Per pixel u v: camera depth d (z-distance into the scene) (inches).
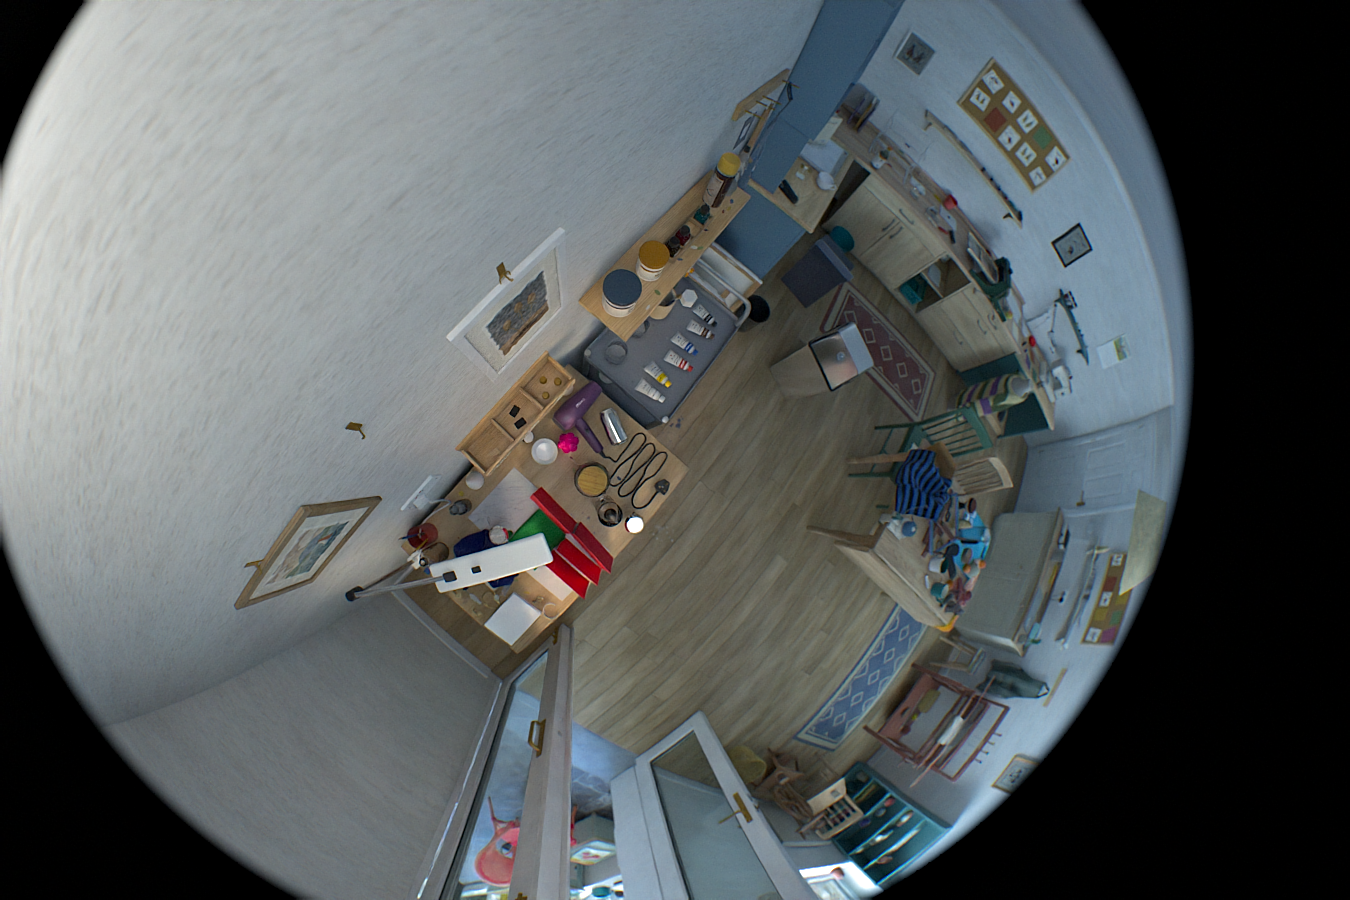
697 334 57.59
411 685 46.13
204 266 6.51
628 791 48.48
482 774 31.37
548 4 9.40
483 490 48.07
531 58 11.17
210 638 13.55
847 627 68.27
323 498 20.51
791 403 86.01
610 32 12.72
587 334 54.59
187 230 5.44
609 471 49.11
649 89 18.96
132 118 2.29
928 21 35.94
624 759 58.59
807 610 70.78
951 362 88.87
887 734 47.16
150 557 7.18
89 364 3.55
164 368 6.48
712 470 81.54
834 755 52.32
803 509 78.55
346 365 15.24
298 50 5.01
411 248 14.10
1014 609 38.46
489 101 11.51
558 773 24.87
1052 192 33.94
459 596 43.60
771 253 75.04
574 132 17.11
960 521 46.32
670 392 55.00
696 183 43.72
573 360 59.65
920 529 49.43
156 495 7.31
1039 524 47.62
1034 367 59.18
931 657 60.15
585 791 54.42
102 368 4.08
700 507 79.17
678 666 67.83
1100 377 34.59
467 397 31.76
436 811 21.15
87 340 3.34
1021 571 45.10
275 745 15.55
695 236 40.48
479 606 43.39
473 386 31.18
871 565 52.65
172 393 7.09
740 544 76.56
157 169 3.71
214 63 3.40
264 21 3.67
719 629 70.51
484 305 22.03
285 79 5.33
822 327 91.71
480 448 42.06
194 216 5.44
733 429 84.20
